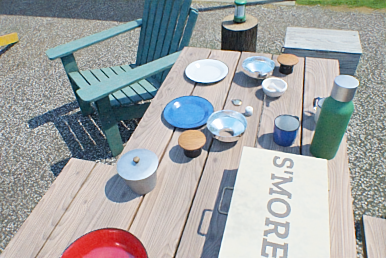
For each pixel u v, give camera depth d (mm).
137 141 1138
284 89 1231
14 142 2295
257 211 785
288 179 850
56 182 1423
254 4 3840
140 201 953
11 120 2488
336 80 852
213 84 1368
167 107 1245
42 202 1347
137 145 1123
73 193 1371
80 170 1466
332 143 956
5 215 1835
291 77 1367
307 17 3480
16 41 3487
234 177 990
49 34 3611
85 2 4283
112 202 952
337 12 3525
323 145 972
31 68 3068
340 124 901
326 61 1441
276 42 3113
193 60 1525
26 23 3896
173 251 827
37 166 2104
